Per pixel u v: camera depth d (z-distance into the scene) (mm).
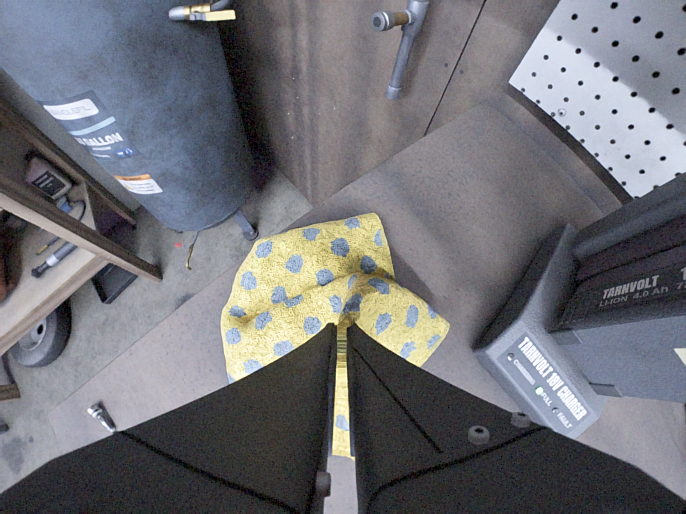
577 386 133
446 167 251
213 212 865
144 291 1052
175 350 162
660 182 169
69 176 726
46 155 607
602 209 259
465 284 202
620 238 132
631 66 142
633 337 87
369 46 415
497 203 239
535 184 259
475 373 172
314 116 745
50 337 800
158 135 493
